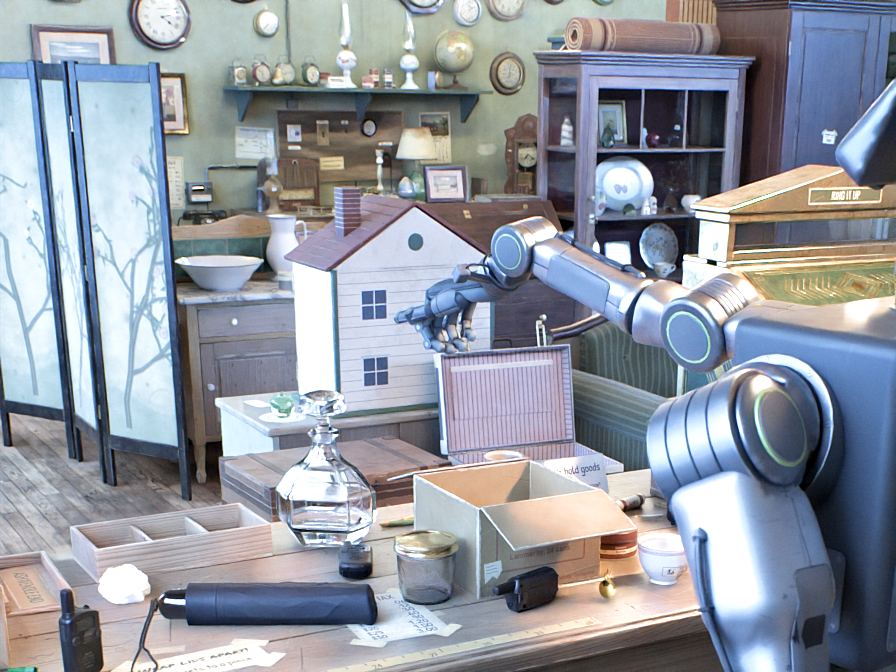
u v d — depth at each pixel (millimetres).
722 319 1767
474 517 1930
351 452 4052
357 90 8095
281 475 3805
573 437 4516
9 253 5991
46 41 7369
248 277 5791
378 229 4161
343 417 4302
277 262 5980
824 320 1245
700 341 1786
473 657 1779
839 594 1240
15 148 5793
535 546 1869
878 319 1257
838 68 6732
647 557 2014
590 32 6308
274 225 5945
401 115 8506
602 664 1920
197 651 1764
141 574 1938
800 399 1177
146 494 5694
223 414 4516
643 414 4373
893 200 2384
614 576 2067
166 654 1753
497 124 8876
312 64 8008
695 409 1147
